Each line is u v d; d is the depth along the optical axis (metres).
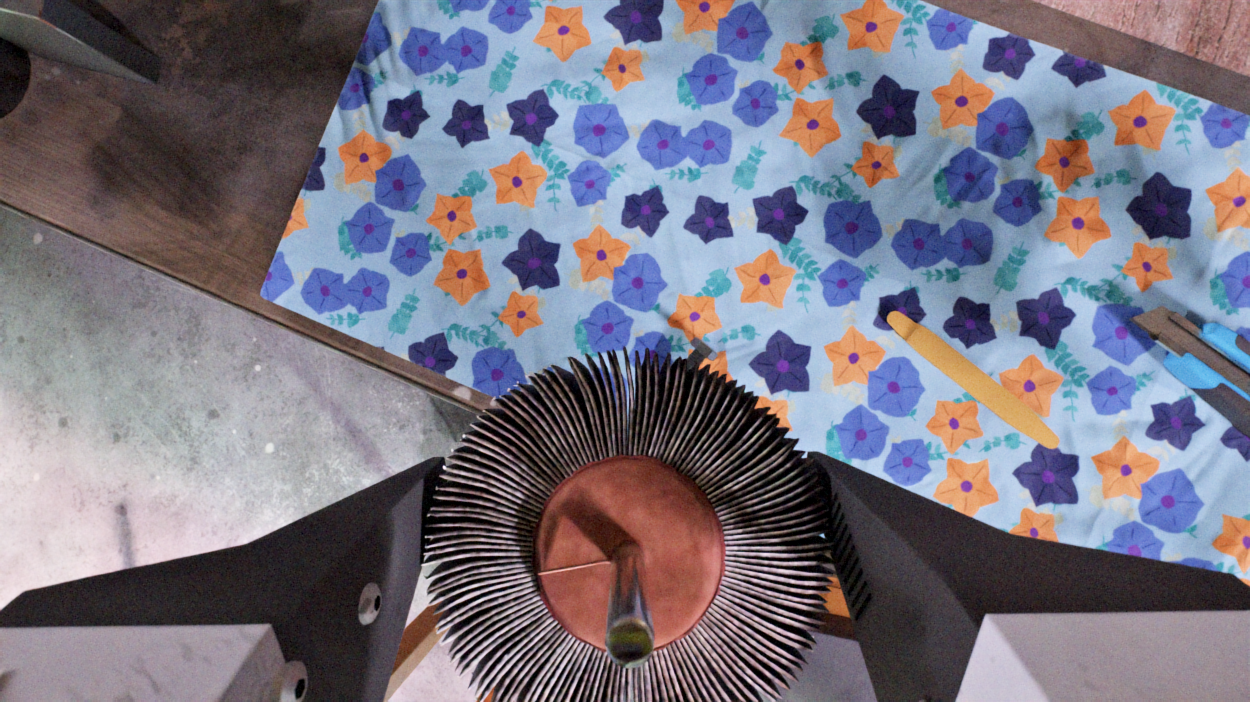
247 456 1.327
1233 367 0.327
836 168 0.358
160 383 1.345
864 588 0.096
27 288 1.373
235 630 0.064
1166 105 0.344
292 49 0.385
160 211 0.390
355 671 0.084
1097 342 0.345
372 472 1.306
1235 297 0.340
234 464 1.329
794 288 0.358
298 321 0.382
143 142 0.392
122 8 0.395
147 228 0.391
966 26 0.353
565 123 0.370
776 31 0.361
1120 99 0.346
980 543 0.082
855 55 0.358
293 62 0.385
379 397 1.307
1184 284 0.342
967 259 0.351
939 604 0.074
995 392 0.345
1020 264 0.349
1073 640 0.061
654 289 0.364
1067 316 0.346
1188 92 0.345
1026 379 0.348
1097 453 0.344
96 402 1.356
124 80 0.394
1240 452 0.338
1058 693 0.056
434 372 0.375
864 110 0.357
